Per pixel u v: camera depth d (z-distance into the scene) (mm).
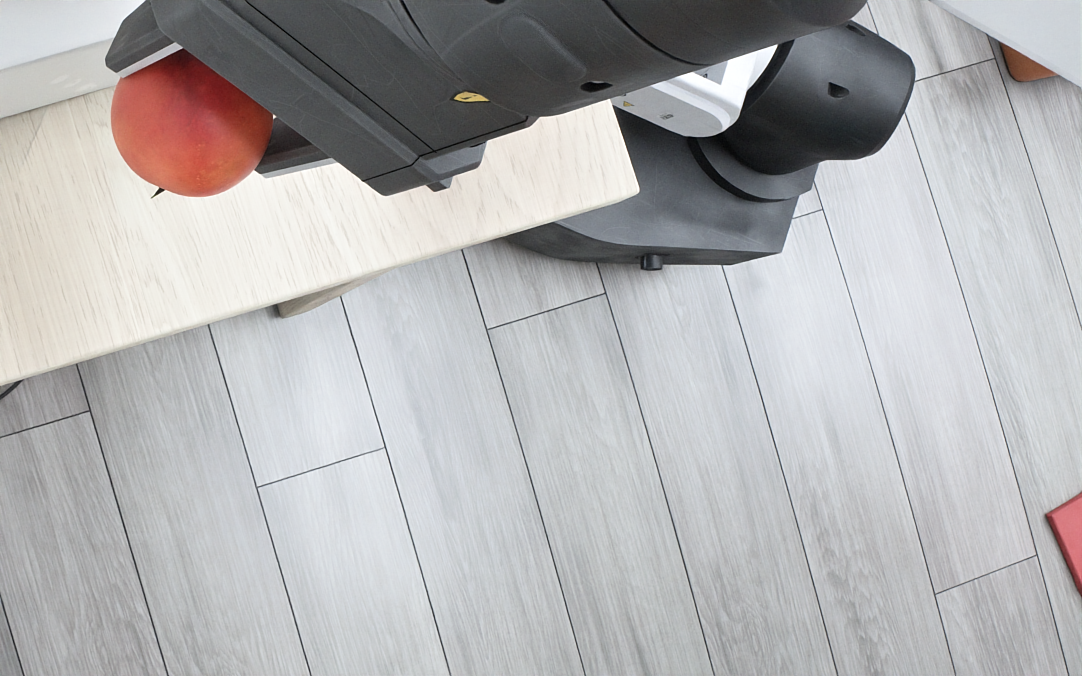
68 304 563
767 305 1329
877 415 1324
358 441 1312
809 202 1338
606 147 572
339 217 568
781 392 1324
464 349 1320
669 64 196
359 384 1316
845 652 1307
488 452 1314
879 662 1307
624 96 1061
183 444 1309
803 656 1306
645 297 1327
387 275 1324
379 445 1312
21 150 567
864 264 1334
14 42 484
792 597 1310
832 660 1306
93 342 562
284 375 1315
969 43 1354
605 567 1308
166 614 1298
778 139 1055
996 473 1322
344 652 1298
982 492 1321
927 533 1317
